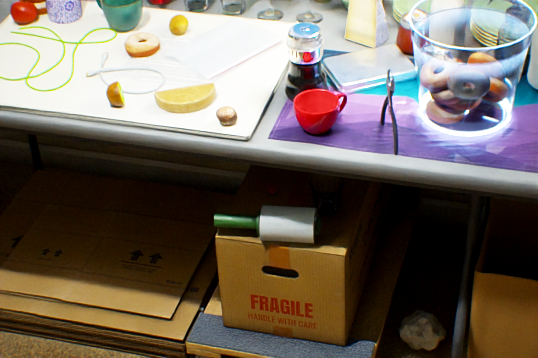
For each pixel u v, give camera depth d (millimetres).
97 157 3524
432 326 2822
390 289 2892
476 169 2251
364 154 2311
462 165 2265
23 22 2787
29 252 3115
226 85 2530
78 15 2808
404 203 3148
